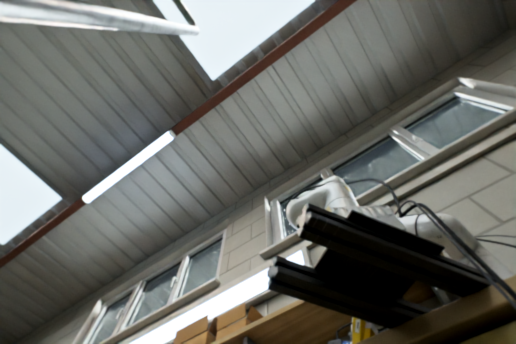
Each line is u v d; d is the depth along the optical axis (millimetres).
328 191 683
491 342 408
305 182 2677
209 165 2977
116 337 2366
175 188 3088
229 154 2950
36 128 2834
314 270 483
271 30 2445
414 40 2489
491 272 304
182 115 2759
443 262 464
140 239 3369
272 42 2494
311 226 406
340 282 484
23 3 209
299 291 459
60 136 2846
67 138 2869
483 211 1307
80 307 3584
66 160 2968
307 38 2501
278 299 1656
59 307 3853
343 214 508
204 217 3242
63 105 2741
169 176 3029
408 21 2447
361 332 600
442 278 456
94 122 2787
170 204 3171
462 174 1545
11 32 2460
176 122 2804
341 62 2562
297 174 2763
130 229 3310
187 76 2611
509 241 1142
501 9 2392
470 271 472
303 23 2434
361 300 467
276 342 1262
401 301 510
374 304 471
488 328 442
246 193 3115
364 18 2418
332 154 2660
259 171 3006
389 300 500
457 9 2391
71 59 2571
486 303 434
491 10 2414
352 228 421
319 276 476
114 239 3396
